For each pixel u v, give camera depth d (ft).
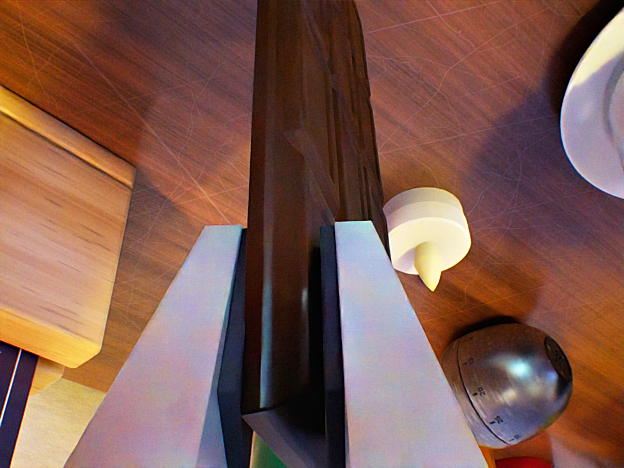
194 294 0.266
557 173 0.955
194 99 0.840
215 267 0.284
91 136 0.879
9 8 0.742
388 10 0.759
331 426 0.238
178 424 0.204
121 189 0.877
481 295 1.165
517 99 0.856
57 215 0.782
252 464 1.606
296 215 0.303
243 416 0.239
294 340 0.261
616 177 0.921
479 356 1.127
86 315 0.748
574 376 1.382
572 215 1.021
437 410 0.207
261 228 0.288
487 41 0.792
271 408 0.238
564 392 1.109
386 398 0.212
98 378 1.328
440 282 1.134
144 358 0.232
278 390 0.244
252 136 0.326
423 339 0.238
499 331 1.150
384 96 0.846
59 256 0.758
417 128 0.886
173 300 0.263
